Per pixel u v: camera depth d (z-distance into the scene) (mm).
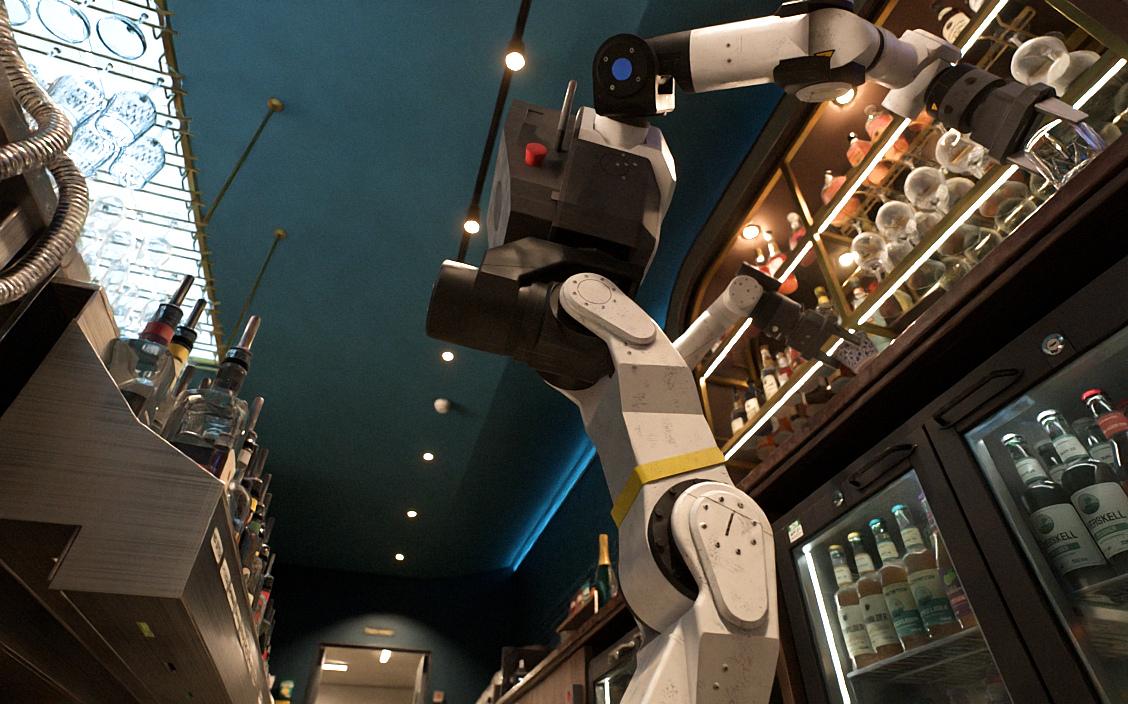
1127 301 736
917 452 984
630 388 764
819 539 1189
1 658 791
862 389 1096
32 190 623
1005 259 868
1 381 639
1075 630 736
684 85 943
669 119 2615
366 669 8879
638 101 924
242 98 2465
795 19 861
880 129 1966
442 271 826
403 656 8355
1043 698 740
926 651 1007
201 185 2773
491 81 2429
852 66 880
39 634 821
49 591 687
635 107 932
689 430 761
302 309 3392
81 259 726
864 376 1091
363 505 5199
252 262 3127
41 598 703
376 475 4809
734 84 934
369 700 9529
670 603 645
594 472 4949
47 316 692
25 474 554
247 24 2252
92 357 640
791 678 1171
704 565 602
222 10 2215
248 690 1017
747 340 3007
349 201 2853
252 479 984
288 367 3777
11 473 551
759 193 2553
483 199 2857
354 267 3163
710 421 2613
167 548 552
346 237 3014
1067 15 1375
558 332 824
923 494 967
